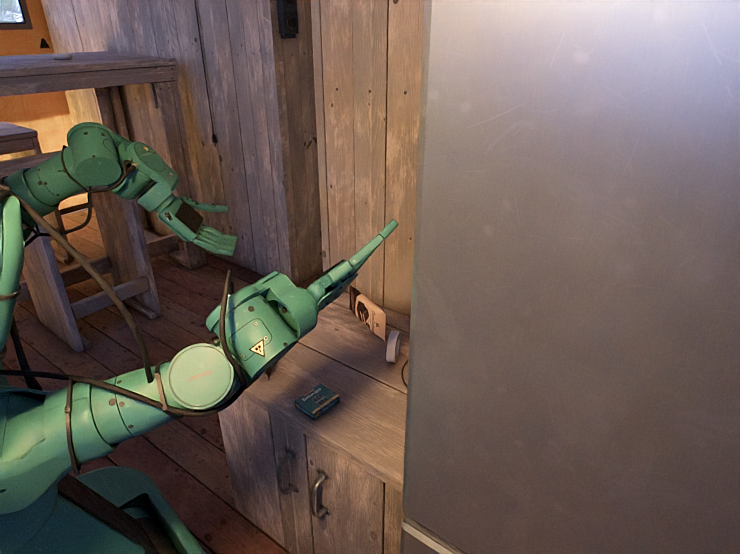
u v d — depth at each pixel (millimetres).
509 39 331
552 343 394
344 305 1385
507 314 410
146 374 573
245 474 1255
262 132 2329
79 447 559
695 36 272
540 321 394
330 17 1149
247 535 1377
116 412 569
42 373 589
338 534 1080
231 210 2698
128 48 2721
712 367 329
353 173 1278
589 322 369
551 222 359
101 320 2342
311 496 1012
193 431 1720
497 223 385
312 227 2624
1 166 1964
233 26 2193
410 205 1207
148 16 2519
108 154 928
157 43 2555
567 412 409
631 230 328
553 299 380
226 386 592
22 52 3114
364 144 1223
